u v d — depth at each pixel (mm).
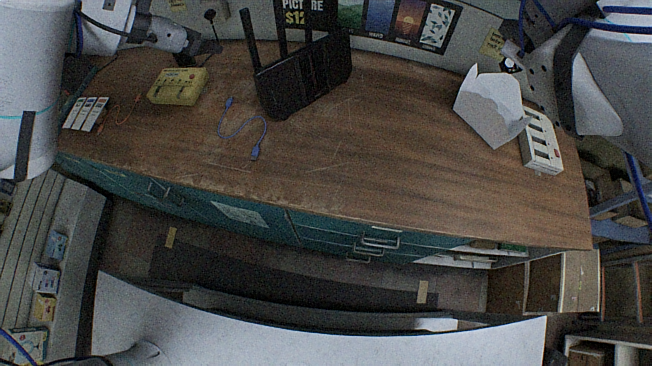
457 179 600
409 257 949
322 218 623
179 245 1290
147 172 608
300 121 660
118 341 456
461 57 685
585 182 838
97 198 1199
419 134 648
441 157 623
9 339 130
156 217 1350
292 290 1216
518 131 547
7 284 651
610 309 847
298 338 499
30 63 113
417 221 561
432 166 613
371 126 655
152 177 624
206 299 1049
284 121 661
